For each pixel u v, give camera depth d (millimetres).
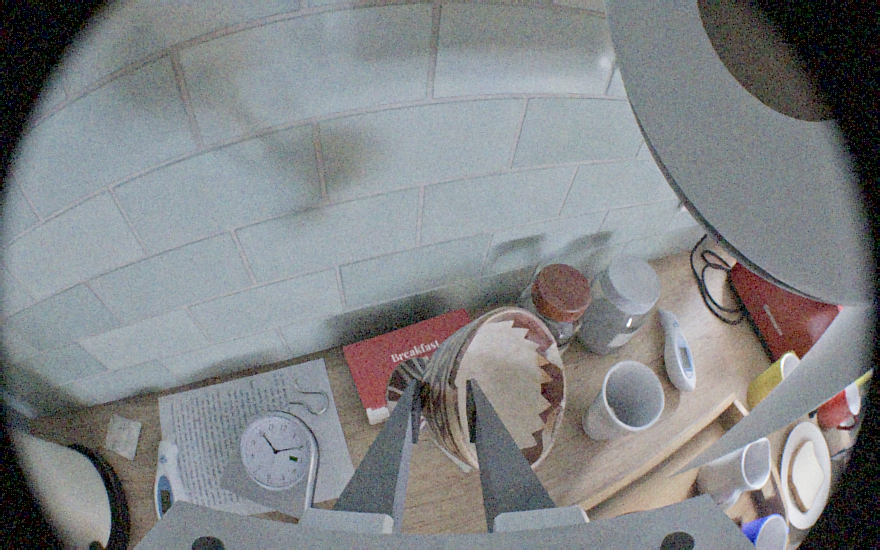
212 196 251
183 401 434
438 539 57
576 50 242
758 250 57
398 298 449
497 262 455
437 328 430
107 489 326
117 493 332
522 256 462
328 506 392
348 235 339
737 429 95
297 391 460
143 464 380
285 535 56
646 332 538
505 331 192
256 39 172
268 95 207
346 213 317
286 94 211
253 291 353
